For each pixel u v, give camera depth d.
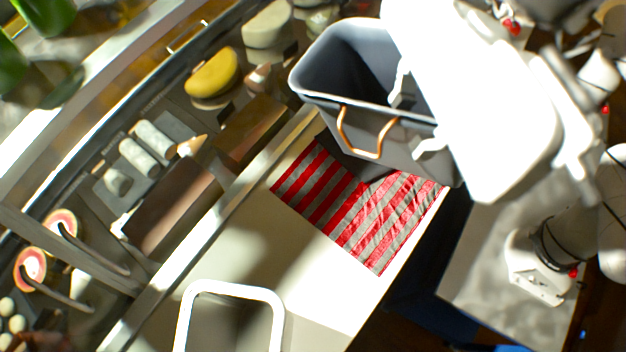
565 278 0.647
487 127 0.184
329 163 0.664
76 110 0.345
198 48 1.051
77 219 0.798
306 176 0.654
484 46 0.175
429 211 0.630
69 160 0.869
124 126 0.881
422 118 0.262
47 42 2.074
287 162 0.666
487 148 0.185
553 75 0.153
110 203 0.829
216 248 0.601
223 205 0.619
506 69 0.166
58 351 0.688
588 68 0.732
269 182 0.650
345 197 0.638
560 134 0.149
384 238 0.609
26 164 0.317
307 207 0.630
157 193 0.736
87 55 1.991
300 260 0.595
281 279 0.582
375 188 0.645
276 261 0.593
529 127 0.157
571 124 0.146
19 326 0.665
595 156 0.869
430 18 0.222
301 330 0.549
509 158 0.171
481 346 1.031
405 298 1.005
